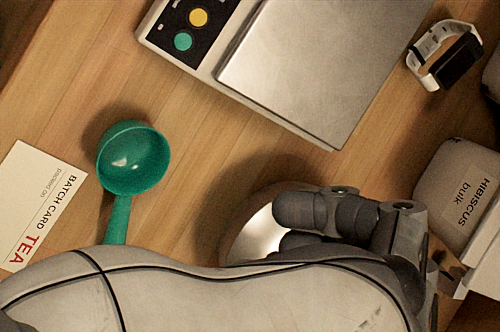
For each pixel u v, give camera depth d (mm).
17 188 561
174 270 152
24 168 560
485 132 795
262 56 579
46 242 587
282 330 153
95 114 577
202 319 146
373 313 165
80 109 570
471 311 843
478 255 635
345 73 622
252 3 575
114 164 592
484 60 764
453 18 727
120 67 576
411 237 210
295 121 611
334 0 597
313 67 605
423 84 677
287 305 157
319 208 250
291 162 681
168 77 598
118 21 565
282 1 574
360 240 239
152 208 625
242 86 578
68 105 564
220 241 636
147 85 591
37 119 556
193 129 622
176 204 635
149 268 149
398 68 711
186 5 562
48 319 135
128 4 565
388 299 170
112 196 603
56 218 583
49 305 137
